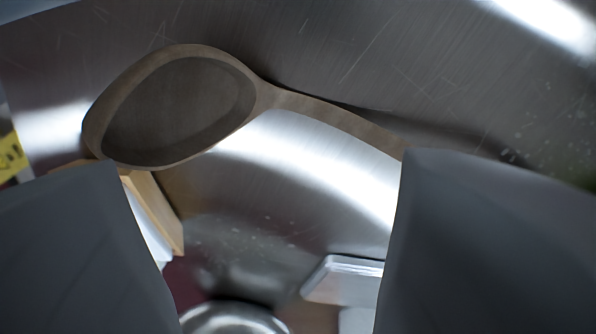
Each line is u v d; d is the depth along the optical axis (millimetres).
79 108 187
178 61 115
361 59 150
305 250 302
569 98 144
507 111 160
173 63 114
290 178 223
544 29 118
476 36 130
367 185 221
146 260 70
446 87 155
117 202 59
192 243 318
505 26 122
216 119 162
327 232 273
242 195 243
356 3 127
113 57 156
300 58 153
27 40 143
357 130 173
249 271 358
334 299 355
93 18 136
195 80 132
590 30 110
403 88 160
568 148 173
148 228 217
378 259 307
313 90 167
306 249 301
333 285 319
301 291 367
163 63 98
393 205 236
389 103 168
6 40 141
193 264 363
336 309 450
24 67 159
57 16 133
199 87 138
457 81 151
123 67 161
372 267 297
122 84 92
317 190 230
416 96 162
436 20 128
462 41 134
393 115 174
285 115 181
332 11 132
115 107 92
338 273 293
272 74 161
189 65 122
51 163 240
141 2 130
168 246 249
